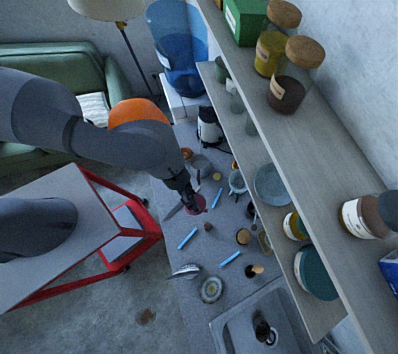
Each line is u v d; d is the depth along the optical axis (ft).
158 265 4.949
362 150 1.303
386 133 1.111
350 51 1.162
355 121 1.283
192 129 3.723
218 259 2.837
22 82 0.967
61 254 2.358
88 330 4.142
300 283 1.642
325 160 1.192
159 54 2.819
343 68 1.243
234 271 2.818
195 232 2.925
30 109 0.957
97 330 4.174
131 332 4.285
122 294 4.533
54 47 4.260
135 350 4.176
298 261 1.678
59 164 5.444
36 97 0.972
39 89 0.993
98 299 4.396
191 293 2.581
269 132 1.185
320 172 1.142
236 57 1.431
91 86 4.924
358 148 1.310
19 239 1.984
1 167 4.376
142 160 1.211
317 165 1.160
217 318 2.519
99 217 2.623
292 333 3.092
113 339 4.171
